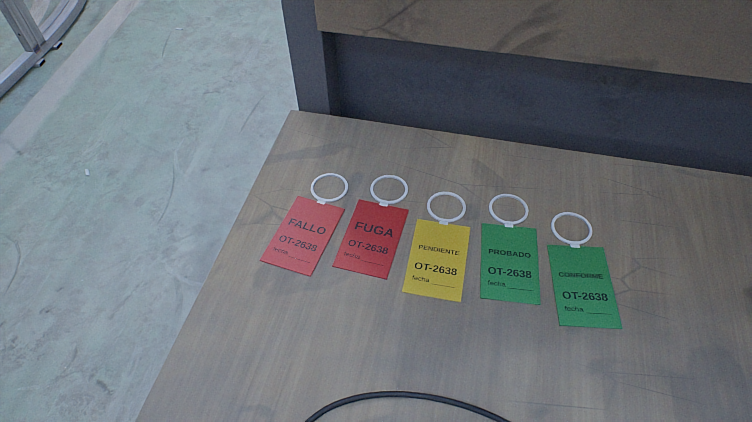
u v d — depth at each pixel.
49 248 1.593
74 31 2.309
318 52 0.564
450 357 0.420
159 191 1.729
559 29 0.470
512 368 0.414
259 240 0.493
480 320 0.440
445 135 0.577
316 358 0.421
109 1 2.458
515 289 0.456
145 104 2.000
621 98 0.572
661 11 0.438
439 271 0.468
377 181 0.537
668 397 0.399
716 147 0.592
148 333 1.417
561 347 0.424
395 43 0.583
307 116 0.599
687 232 0.493
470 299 0.452
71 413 1.288
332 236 0.495
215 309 0.449
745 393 0.400
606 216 0.506
